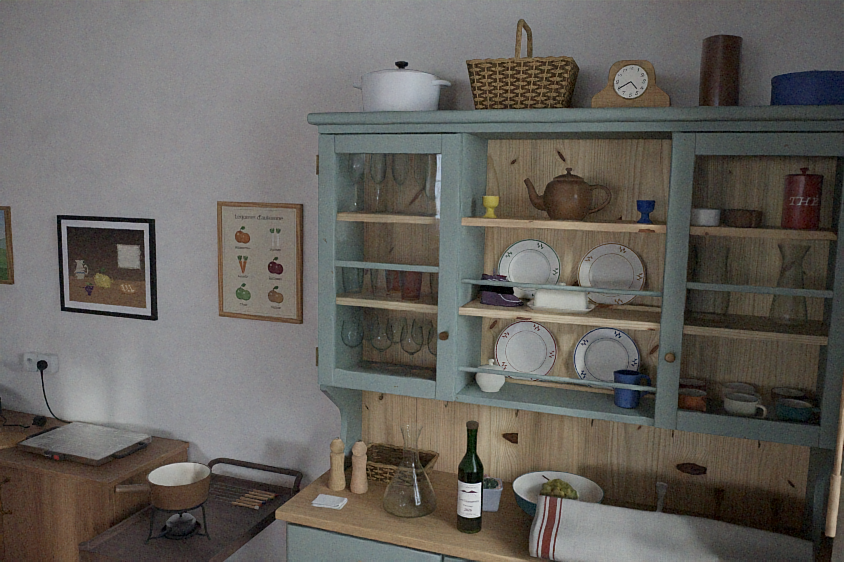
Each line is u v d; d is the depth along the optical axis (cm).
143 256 277.6
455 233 200.3
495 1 220.7
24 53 289.6
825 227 192.5
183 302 274.9
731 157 199.6
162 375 282.5
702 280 205.8
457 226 200.0
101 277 286.3
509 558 185.1
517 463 231.6
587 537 178.4
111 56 274.3
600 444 221.4
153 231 274.6
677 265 180.7
